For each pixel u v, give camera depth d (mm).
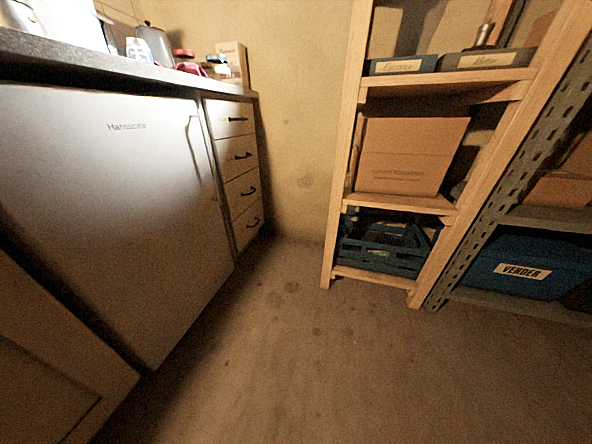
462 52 446
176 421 540
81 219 378
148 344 568
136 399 582
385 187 697
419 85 477
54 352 361
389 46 710
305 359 675
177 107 546
